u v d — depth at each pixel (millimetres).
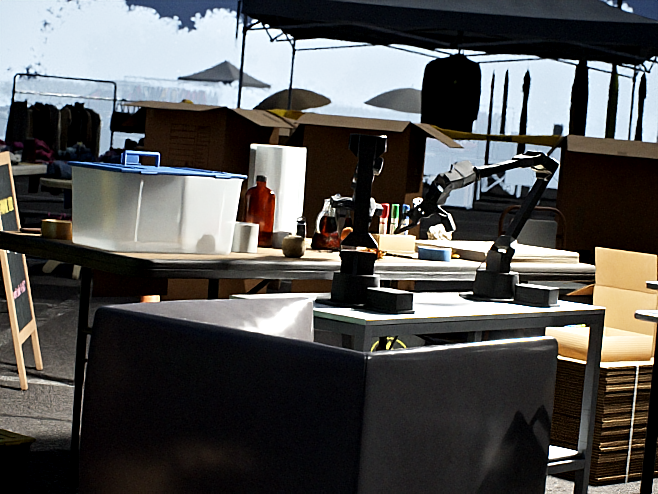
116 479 3524
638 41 15047
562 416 6025
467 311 4804
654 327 6243
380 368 3193
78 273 11484
